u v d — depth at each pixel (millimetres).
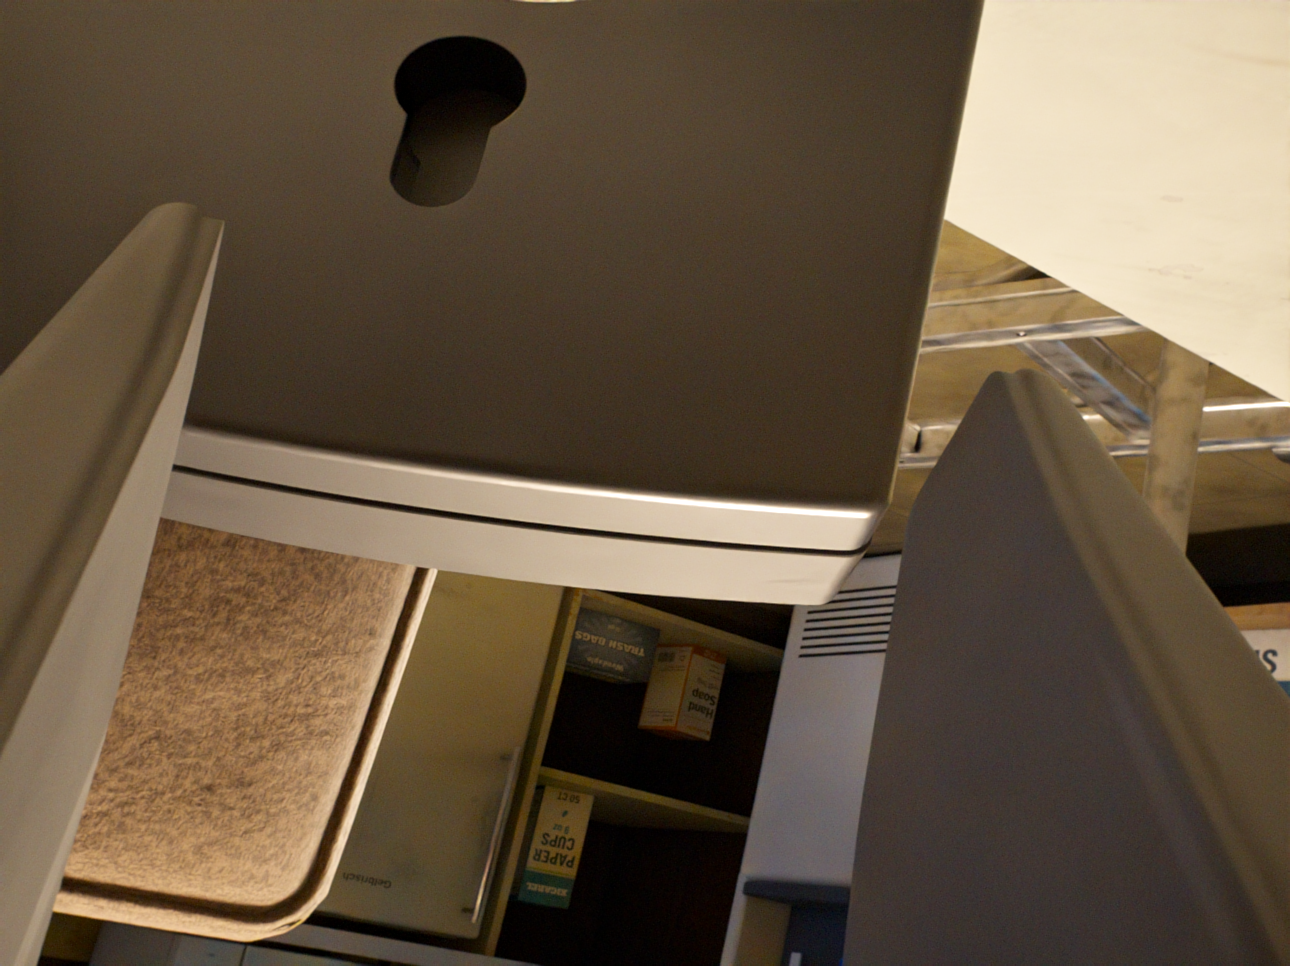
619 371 120
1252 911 60
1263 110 246
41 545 58
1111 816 69
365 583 568
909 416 2338
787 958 2944
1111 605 72
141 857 522
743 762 3608
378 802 2909
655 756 3836
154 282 72
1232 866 61
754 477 118
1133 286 307
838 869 2779
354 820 2879
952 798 82
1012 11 232
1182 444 1200
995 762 78
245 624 538
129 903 526
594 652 3331
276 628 545
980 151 270
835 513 118
